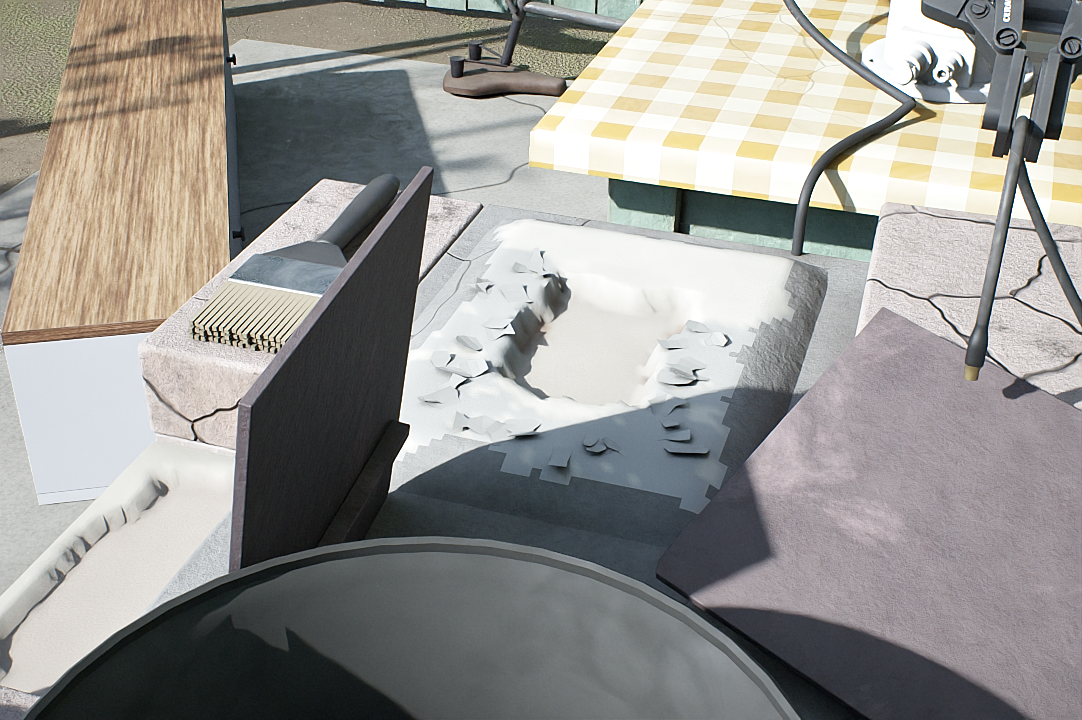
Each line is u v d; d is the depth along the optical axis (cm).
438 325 80.2
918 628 56.6
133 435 178.1
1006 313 72.0
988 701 54.4
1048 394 63.0
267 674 48.5
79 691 43.3
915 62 98.2
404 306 60.7
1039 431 61.8
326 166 271.6
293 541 53.2
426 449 70.1
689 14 117.2
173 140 216.7
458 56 302.9
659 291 83.7
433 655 50.1
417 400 73.3
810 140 94.7
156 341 81.0
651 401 73.0
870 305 72.6
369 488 60.4
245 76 312.5
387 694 50.6
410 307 61.9
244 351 80.2
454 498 68.5
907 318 71.5
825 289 86.9
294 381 47.4
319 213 95.4
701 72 105.6
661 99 100.9
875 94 102.1
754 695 43.5
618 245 88.5
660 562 59.5
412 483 69.2
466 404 73.0
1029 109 99.8
